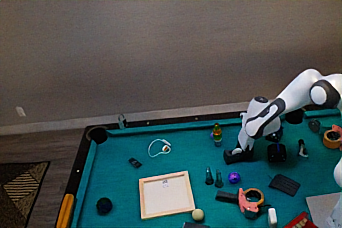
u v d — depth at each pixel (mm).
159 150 1957
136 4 2670
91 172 1894
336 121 1918
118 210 1659
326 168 1659
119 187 1779
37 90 3220
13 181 2981
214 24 2758
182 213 1588
